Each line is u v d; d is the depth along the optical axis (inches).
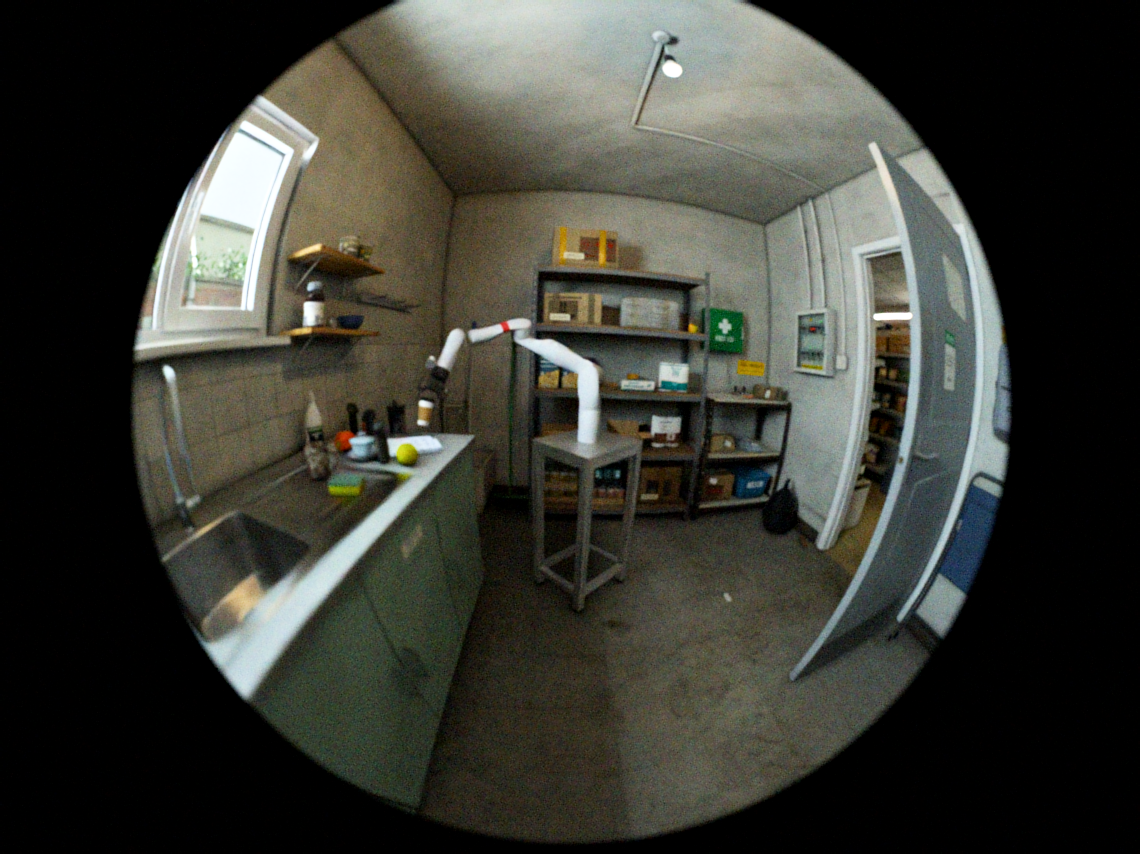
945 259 14.05
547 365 81.21
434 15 11.95
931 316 16.00
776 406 81.48
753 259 90.13
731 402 80.86
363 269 39.61
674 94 35.66
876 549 20.76
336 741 5.59
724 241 89.06
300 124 15.99
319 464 26.46
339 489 24.07
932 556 21.75
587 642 43.13
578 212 87.03
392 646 18.31
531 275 90.32
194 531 8.98
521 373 94.98
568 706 29.39
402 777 8.19
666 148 56.59
